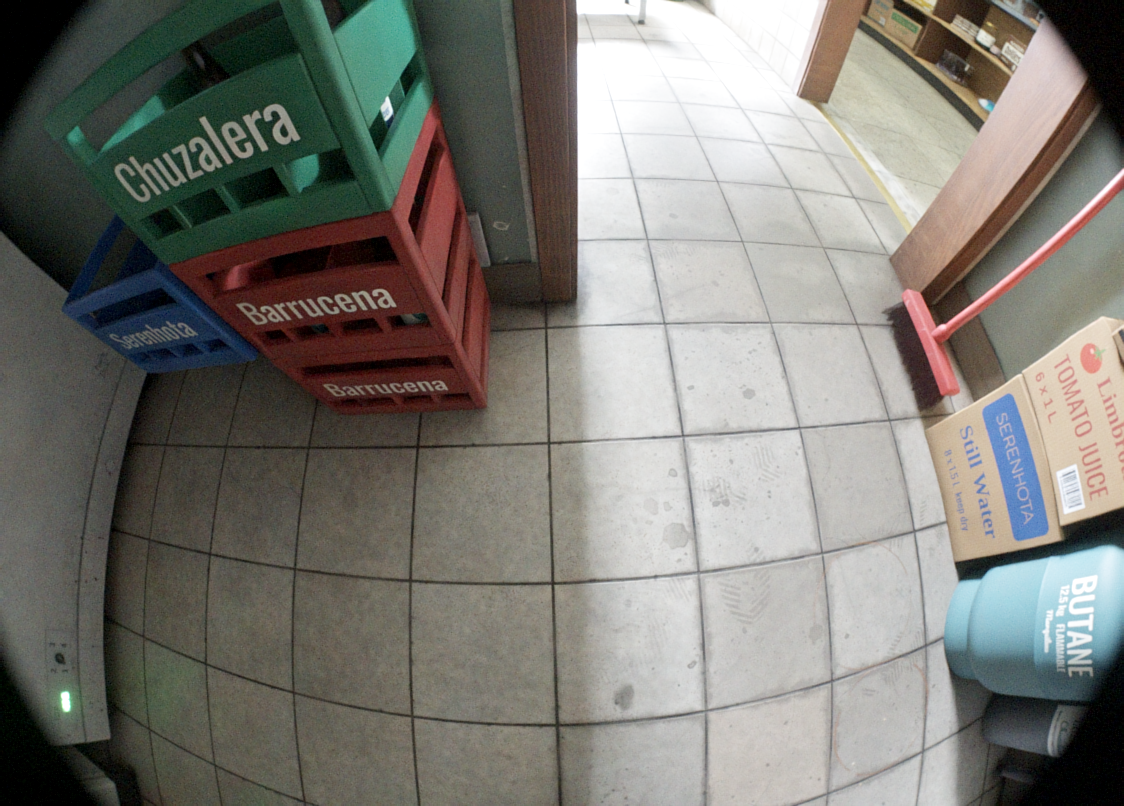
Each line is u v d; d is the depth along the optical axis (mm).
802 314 860
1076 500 312
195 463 758
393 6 274
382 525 703
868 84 1511
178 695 527
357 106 250
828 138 1196
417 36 350
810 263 925
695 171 1075
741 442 744
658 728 543
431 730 549
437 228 476
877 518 662
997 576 461
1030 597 351
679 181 1054
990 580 473
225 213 306
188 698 528
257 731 519
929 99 1558
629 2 1884
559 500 715
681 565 659
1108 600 192
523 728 552
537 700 573
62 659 363
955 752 412
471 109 483
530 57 409
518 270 794
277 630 614
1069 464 336
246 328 482
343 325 535
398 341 545
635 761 519
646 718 552
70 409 552
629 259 933
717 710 548
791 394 779
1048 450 386
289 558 675
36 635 324
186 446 776
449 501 719
